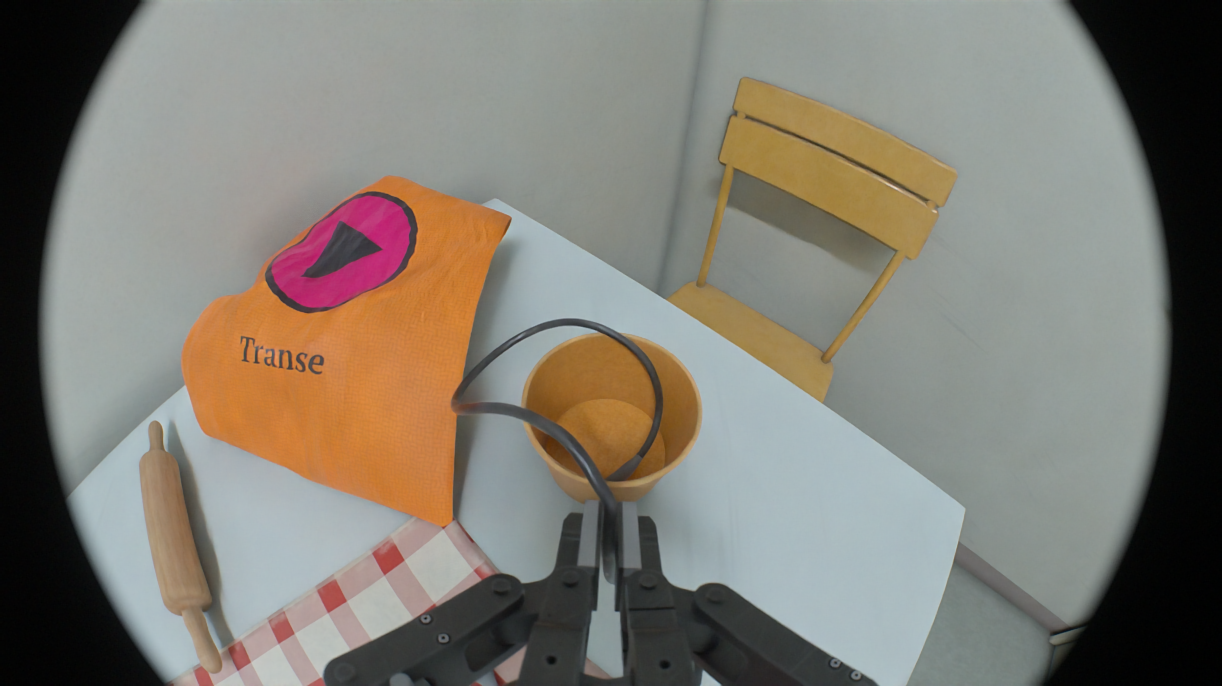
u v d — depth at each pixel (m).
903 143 0.445
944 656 0.553
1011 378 0.494
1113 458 0.306
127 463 0.175
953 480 0.681
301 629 0.146
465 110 0.396
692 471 0.253
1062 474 0.427
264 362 0.198
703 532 0.224
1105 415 0.321
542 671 0.060
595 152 0.607
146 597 0.109
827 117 0.504
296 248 0.267
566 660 0.063
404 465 0.205
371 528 0.206
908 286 0.605
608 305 0.357
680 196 0.890
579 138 0.562
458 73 0.359
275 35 0.193
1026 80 0.268
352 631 0.156
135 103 0.119
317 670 0.132
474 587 0.087
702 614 0.083
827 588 0.193
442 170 0.422
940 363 0.614
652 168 0.756
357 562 0.186
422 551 0.199
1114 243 0.245
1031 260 0.393
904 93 0.438
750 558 0.211
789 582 0.199
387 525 0.210
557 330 0.333
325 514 0.206
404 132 0.356
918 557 0.199
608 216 0.737
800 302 0.810
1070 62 0.191
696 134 0.766
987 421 0.566
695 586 0.200
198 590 0.123
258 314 0.206
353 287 0.250
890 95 0.457
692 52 0.627
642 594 0.089
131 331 0.192
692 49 0.621
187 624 0.101
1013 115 0.316
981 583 0.675
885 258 0.616
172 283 0.221
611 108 0.572
